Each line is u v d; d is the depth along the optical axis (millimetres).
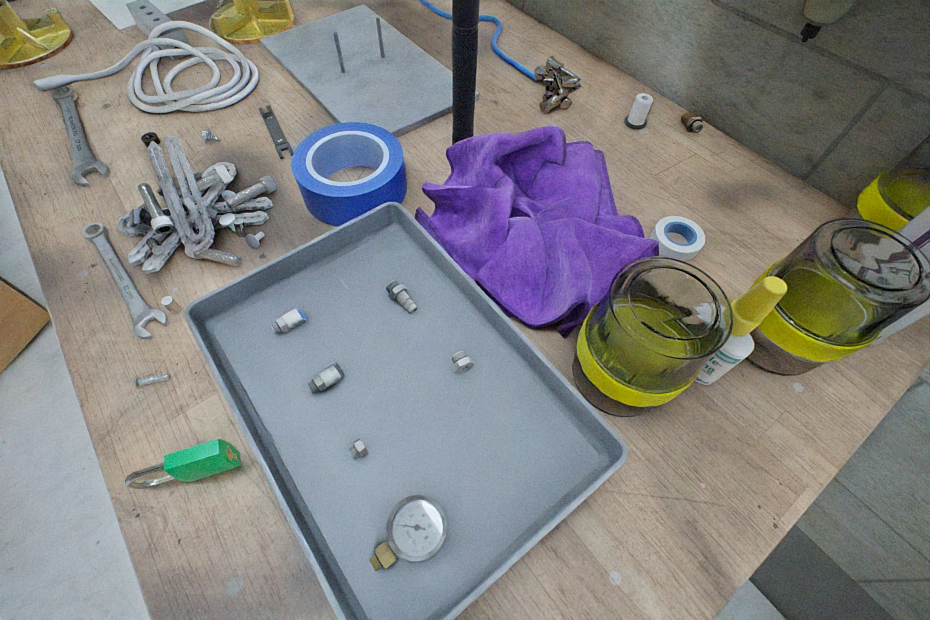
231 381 382
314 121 580
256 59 655
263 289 430
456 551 320
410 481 344
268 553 322
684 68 574
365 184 456
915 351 410
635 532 330
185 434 366
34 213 493
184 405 379
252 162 538
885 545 704
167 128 571
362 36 671
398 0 750
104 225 484
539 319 415
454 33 429
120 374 393
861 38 426
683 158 547
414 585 309
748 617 1033
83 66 642
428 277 446
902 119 432
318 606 305
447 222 481
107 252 457
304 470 348
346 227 442
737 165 541
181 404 379
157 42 619
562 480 345
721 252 470
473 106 496
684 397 386
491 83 627
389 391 383
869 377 397
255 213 486
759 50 498
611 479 350
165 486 345
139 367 397
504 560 313
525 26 709
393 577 311
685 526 333
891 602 754
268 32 681
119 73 634
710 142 563
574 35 682
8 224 1647
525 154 481
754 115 536
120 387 387
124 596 1046
